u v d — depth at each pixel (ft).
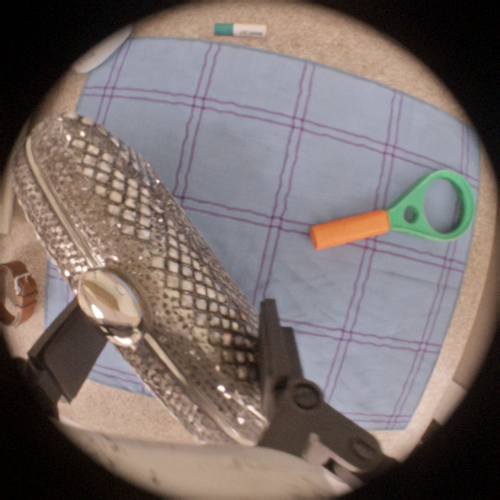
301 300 0.606
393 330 0.617
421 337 0.621
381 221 0.541
